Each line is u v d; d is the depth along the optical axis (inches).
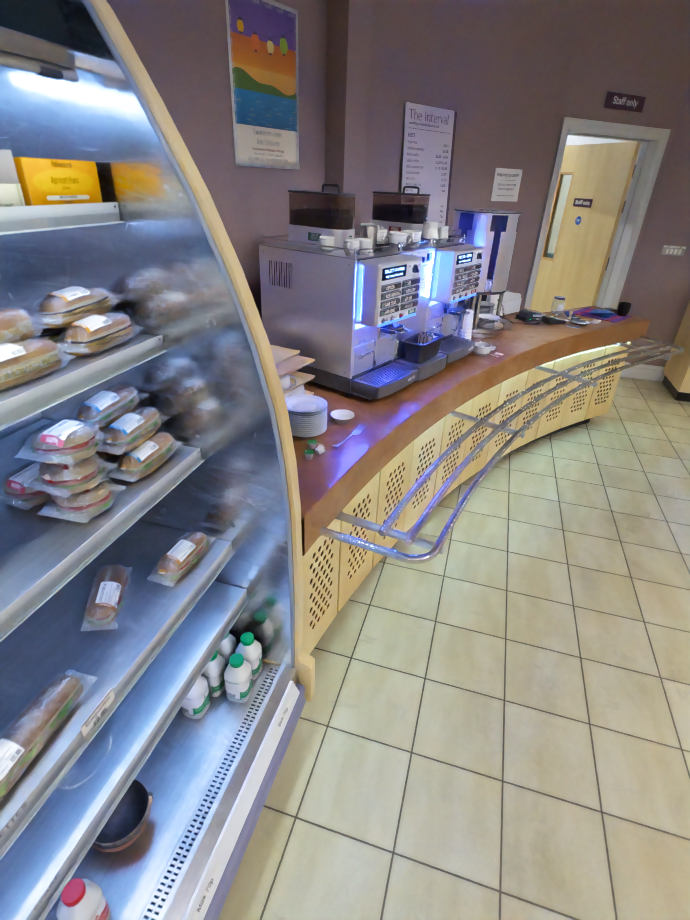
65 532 37.96
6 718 36.78
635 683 76.63
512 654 80.42
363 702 71.99
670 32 145.63
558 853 56.68
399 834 57.67
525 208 151.65
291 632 59.44
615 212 177.77
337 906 51.76
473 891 53.32
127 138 37.97
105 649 42.38
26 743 33.48
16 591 32.55
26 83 38.20
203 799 52.73
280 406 45.91
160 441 46.85
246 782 50.81
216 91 76.91
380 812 59.59
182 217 39.64
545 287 215.55
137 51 65.10
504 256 110.00
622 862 56.17
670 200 171.68
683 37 148.19
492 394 111.76
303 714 70.02
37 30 33.30
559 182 201.01
